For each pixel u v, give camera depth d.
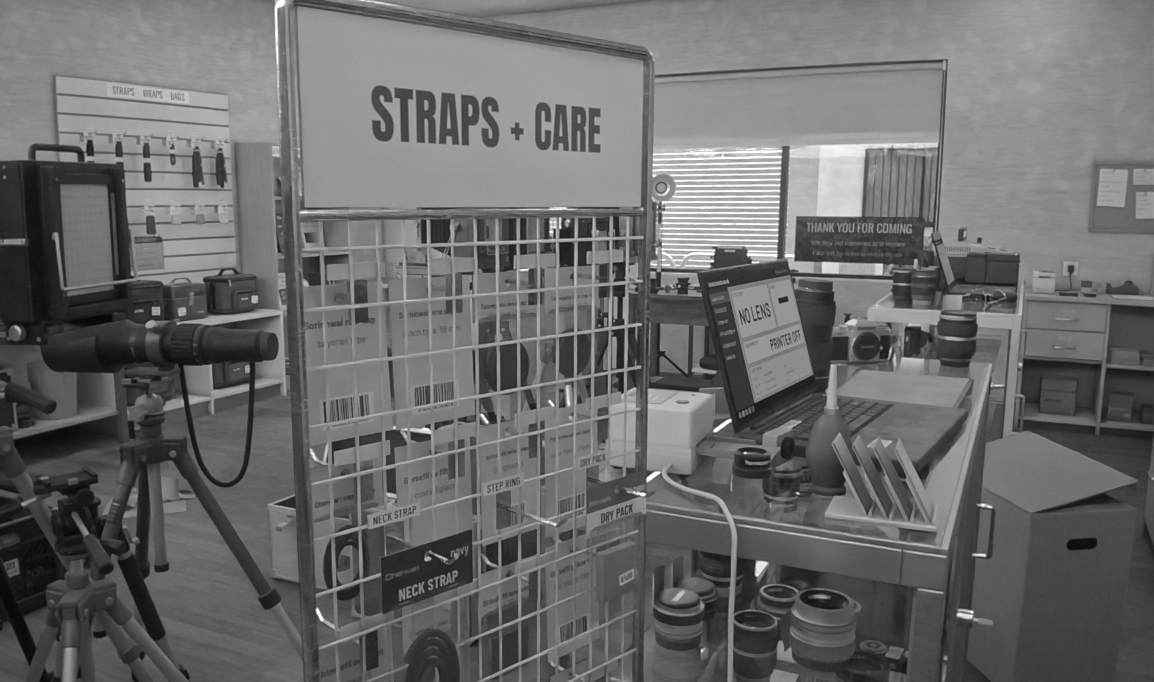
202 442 4.966
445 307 0.845
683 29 6.280
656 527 1.065
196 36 5.768
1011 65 5.451
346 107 0.709
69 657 1.642
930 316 2.963
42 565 2.938
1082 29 5.253
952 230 5.732
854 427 1.338
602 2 6.404
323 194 0.704
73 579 1.696
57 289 1.440
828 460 1.080
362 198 0.728
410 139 0.753
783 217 6.244
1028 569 2.333
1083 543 2.556
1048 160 5.441
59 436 5.073
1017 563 2.366
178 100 5.658
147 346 1.937
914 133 5.797
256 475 4.373
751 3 6.060
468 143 0.794
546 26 6.710
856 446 1.014
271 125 6.406
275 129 6.443
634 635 1.039
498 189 0.823
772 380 1.426
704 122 6.365
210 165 5.924
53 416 4.680
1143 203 5.242
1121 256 5.342
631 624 2.843
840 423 1.085
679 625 1.196
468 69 0.785
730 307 1.347
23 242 1.402
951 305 1.976
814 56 5.938
